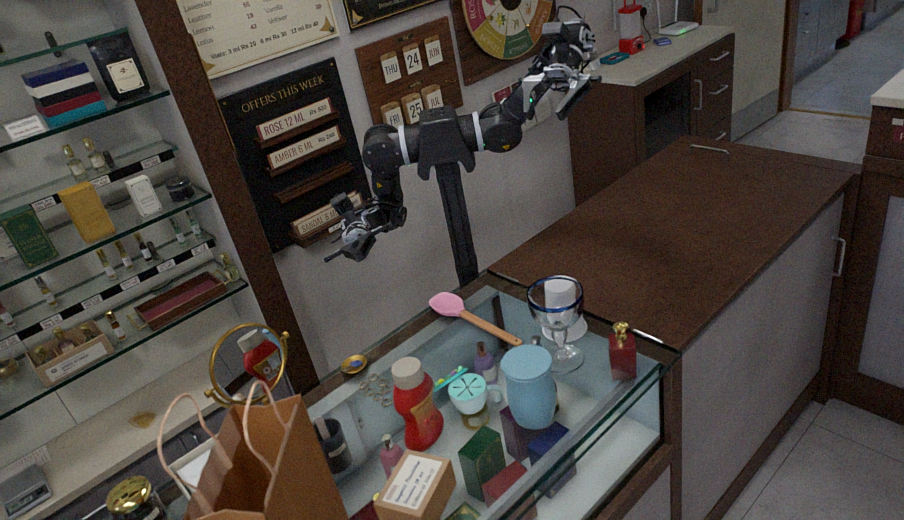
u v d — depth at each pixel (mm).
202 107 1709
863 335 2009
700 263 1533
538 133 3065
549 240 1739
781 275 1645
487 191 2934
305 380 2185
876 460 1987
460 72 2634
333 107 2262
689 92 3131
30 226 1547
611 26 3220
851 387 2115
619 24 3231
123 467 1821
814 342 2017
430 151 1625
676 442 1394
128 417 1964
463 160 1642
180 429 1908
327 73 2210
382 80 2370
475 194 2887
